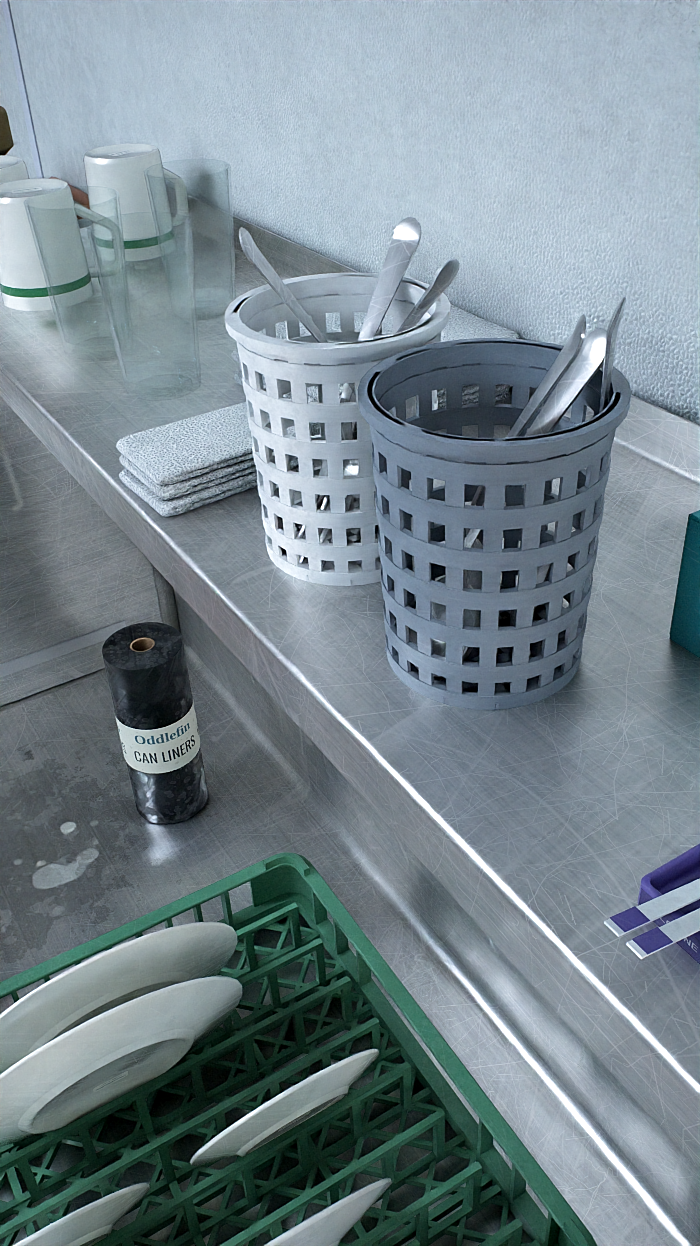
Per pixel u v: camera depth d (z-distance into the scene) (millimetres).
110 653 1171
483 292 769
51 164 1525
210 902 1186
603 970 362
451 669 467
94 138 1341
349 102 833
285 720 1309
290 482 536
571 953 369
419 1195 914
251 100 966
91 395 791
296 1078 984
